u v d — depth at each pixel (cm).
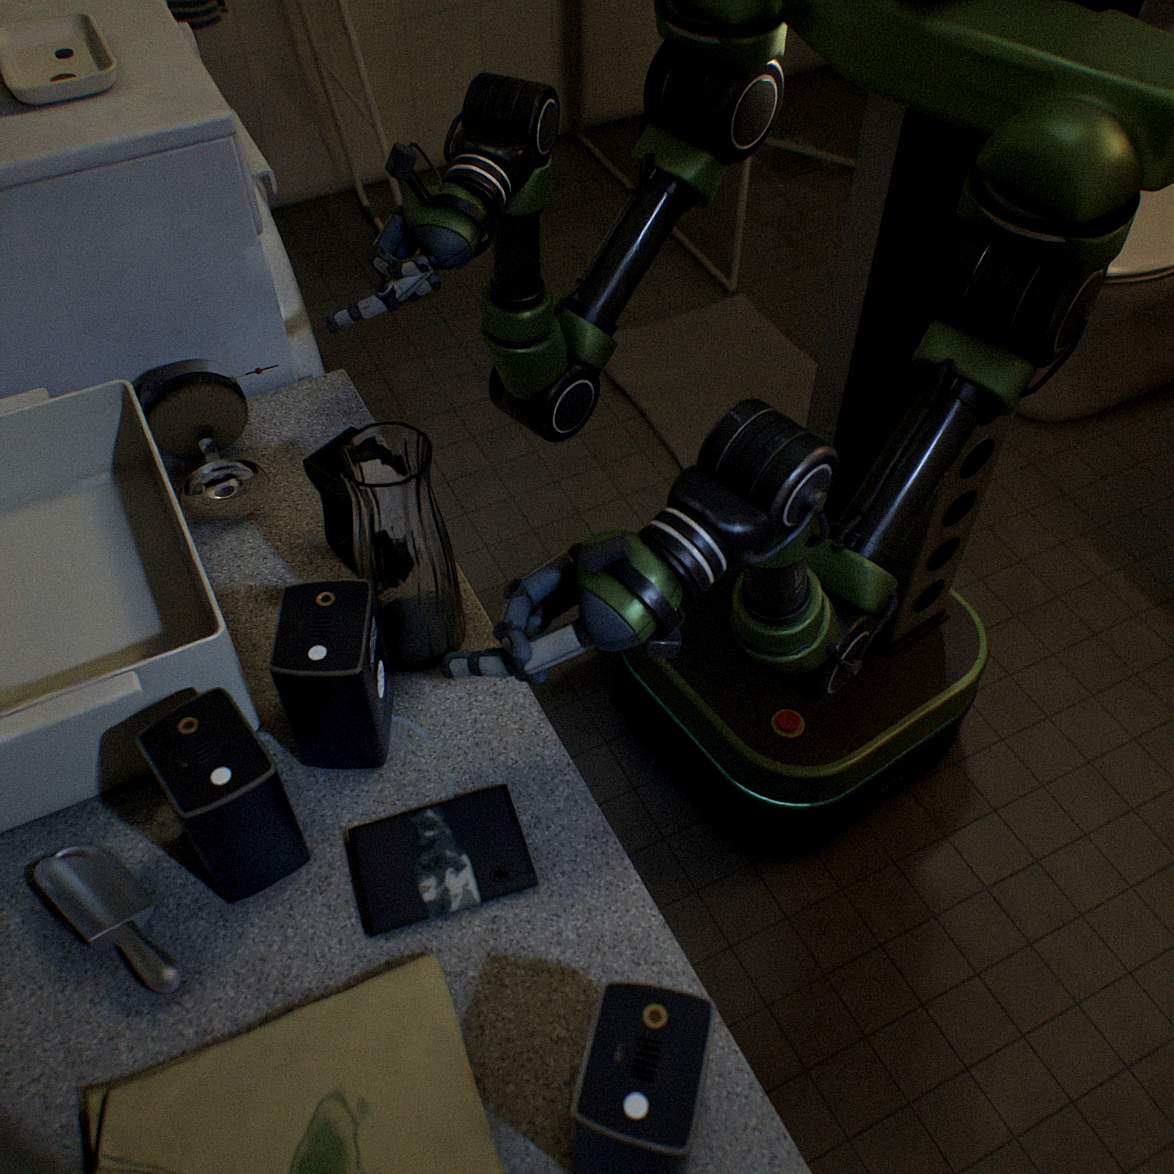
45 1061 73.3
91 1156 69.7
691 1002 63.4
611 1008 63.2
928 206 129.3
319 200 303.1
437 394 252.7
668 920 174.1
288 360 115.4
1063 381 237.1
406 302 274.3
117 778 85.1
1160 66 95.9
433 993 74.2
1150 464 238.7
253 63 272.8
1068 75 96.6
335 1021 73.0
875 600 106.2
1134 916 174.7
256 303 109.3
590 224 296.0
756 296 276.1
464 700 91.4
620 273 130.8
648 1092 60.4
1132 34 99.7
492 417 247.8
